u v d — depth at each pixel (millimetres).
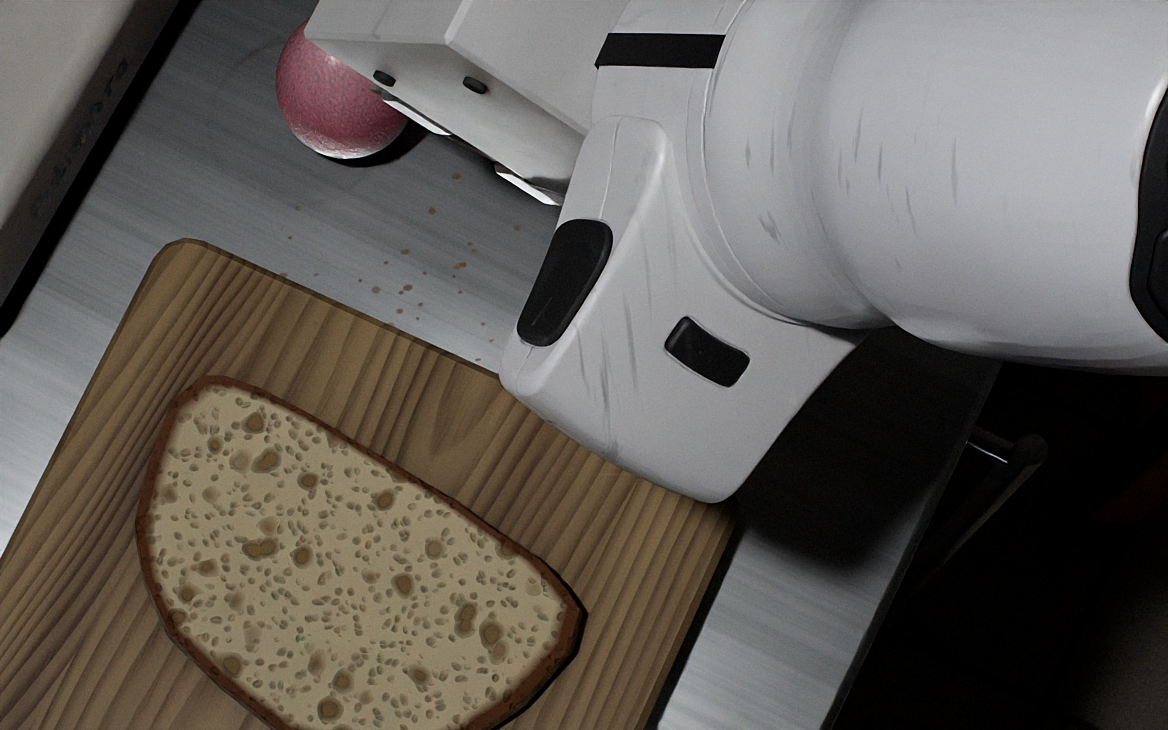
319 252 771
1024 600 1663
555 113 575
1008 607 1661
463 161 780
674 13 530
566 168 625
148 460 732
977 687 1646
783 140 493
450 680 705
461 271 770
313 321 744
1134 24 419
